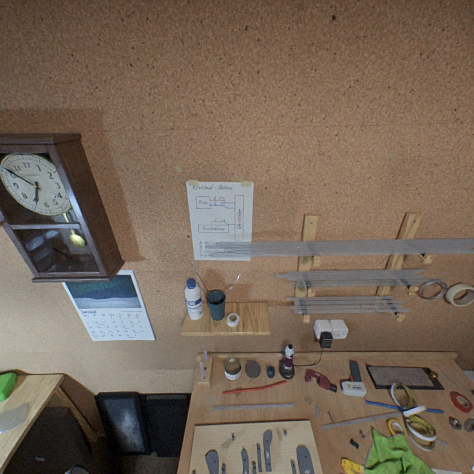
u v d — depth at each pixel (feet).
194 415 2.958
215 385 3.272
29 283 2.885
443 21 1.638
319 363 3.522
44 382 3.747
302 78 1.801
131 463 4.598
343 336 3.130
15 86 1.844
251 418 2.915
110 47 1.715
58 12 1.624
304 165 2.140
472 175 2.182
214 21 1.637
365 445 2.674
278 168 2.155
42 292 2.961
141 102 1.889
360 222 2.436
